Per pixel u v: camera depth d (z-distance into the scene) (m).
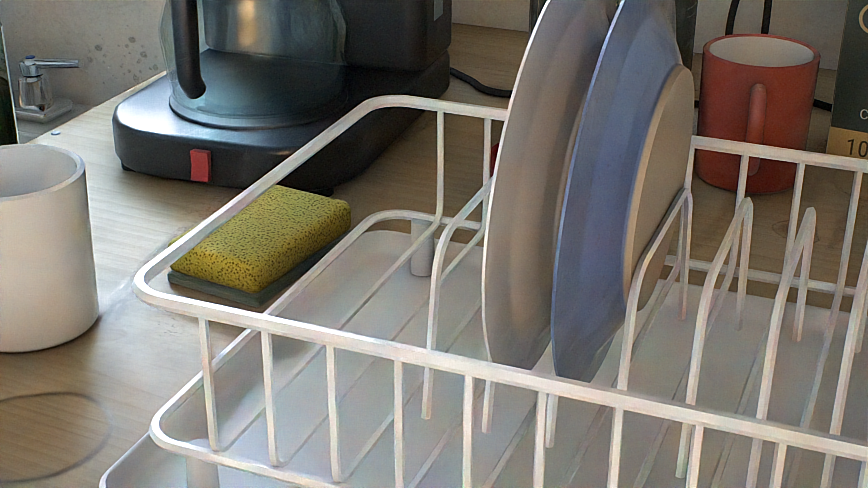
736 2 1.098
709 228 0.885
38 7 1.533
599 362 0.628
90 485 0.624
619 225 0.539
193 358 0.730
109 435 0.662
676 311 0.774
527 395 0.691
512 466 0.633
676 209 0.612
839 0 1.167
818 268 0.831
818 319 0.752
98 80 1.542
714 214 0.905
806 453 0.644
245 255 0.781
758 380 0.705
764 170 0.923
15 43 1.569
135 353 0.734
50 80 1.571
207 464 0.582
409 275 0.815
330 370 0.530
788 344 0.739
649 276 0.602
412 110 1.031
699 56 1.225
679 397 0.621
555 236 0.556
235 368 0.704
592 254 0.533
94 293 0.756
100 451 0.649
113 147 1.015
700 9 1.221
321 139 0.714
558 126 0.542
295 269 0.813
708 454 0.643
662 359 0.724
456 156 1.000
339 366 0.717
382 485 0.619
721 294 0.713
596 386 0.487
